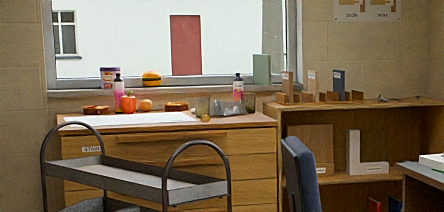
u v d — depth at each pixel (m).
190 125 3.945
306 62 4.835
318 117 4.912
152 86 4.600
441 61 4.916
